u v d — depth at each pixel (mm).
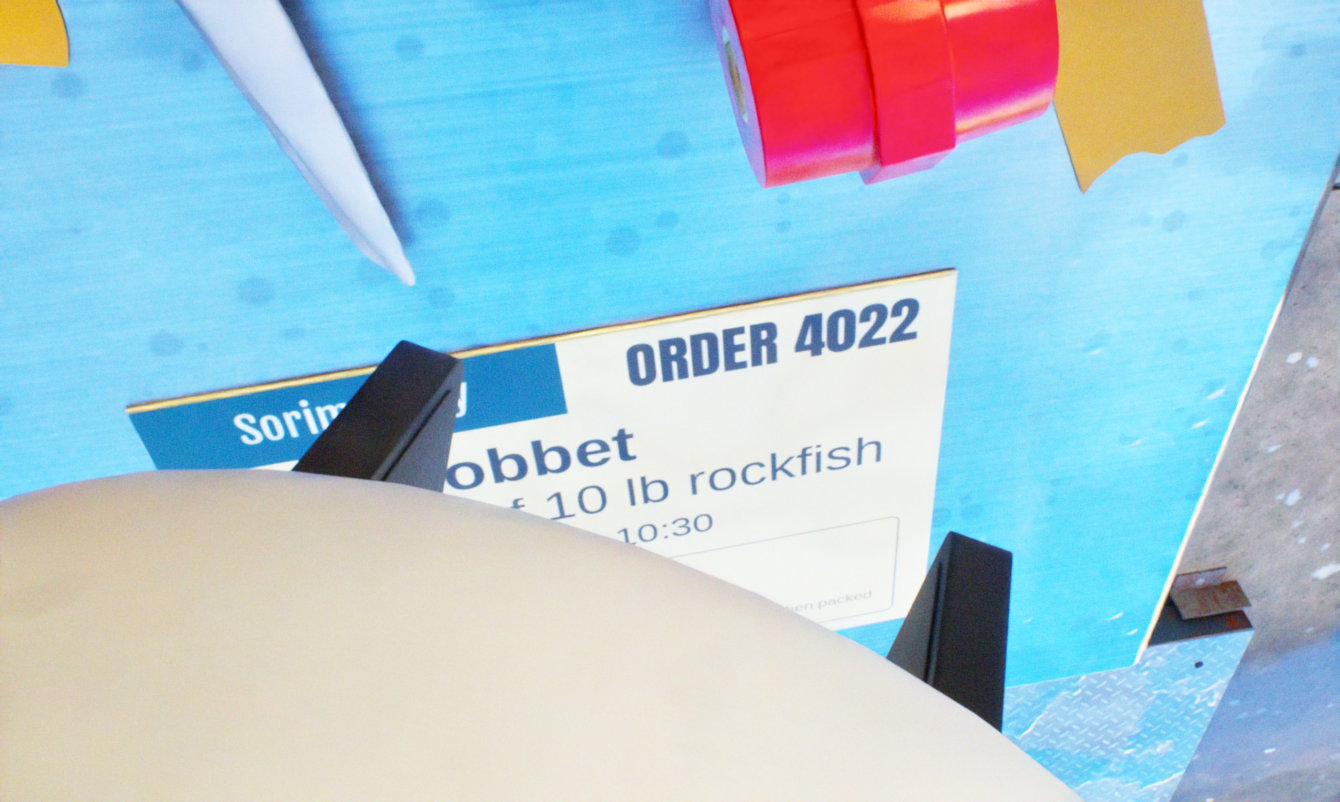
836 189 220
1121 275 247
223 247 206
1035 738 2035
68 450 230
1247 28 213
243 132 193
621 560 53
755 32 164
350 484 55
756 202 219
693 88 202
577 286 225
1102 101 217
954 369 257
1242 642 1945
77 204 197
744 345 240
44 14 175
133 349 217
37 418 224
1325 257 1523
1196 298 255
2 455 228
